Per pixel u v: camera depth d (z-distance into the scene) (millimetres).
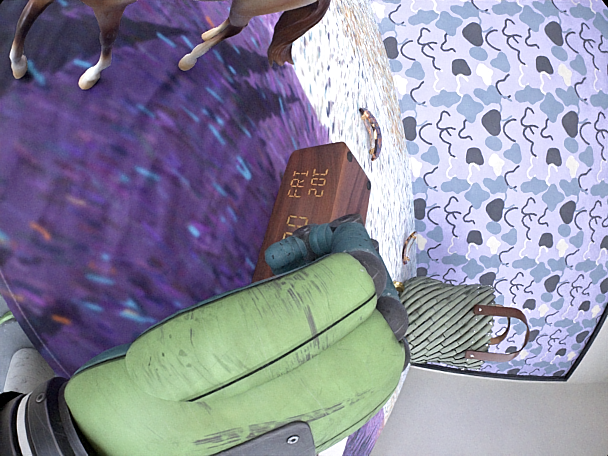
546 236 500
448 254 744
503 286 650
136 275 125
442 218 710
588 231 389
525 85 384
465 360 440
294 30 132
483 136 530
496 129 496
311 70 266
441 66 508
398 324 63
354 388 50
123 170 116
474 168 585
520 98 411
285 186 225
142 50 109
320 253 103
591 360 446
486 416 683
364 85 410
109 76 96
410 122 643
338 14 332
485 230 633
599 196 334
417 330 509
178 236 150
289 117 237
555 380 549
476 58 436
